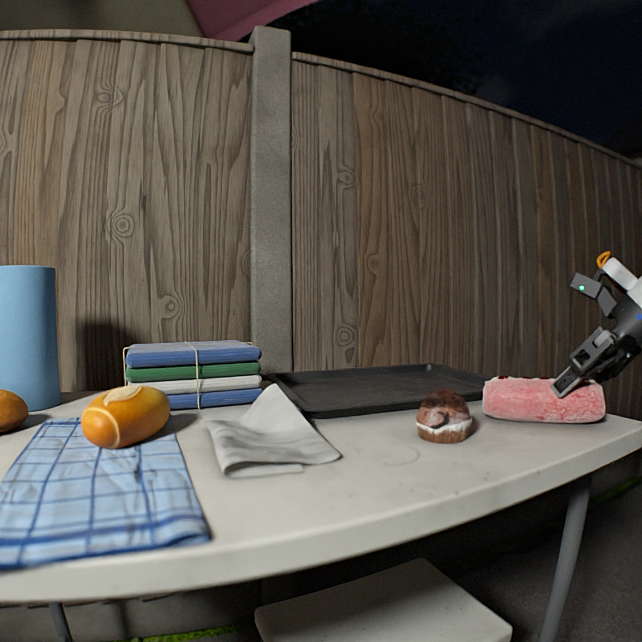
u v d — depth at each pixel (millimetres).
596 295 458
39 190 752
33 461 358
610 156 1430
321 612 632
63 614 629
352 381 796
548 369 1305
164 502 301
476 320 1162
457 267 1131
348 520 285
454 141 1117
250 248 921
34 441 414
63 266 776
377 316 1046
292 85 935
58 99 752
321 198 973
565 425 473
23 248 745
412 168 1073
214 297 895
